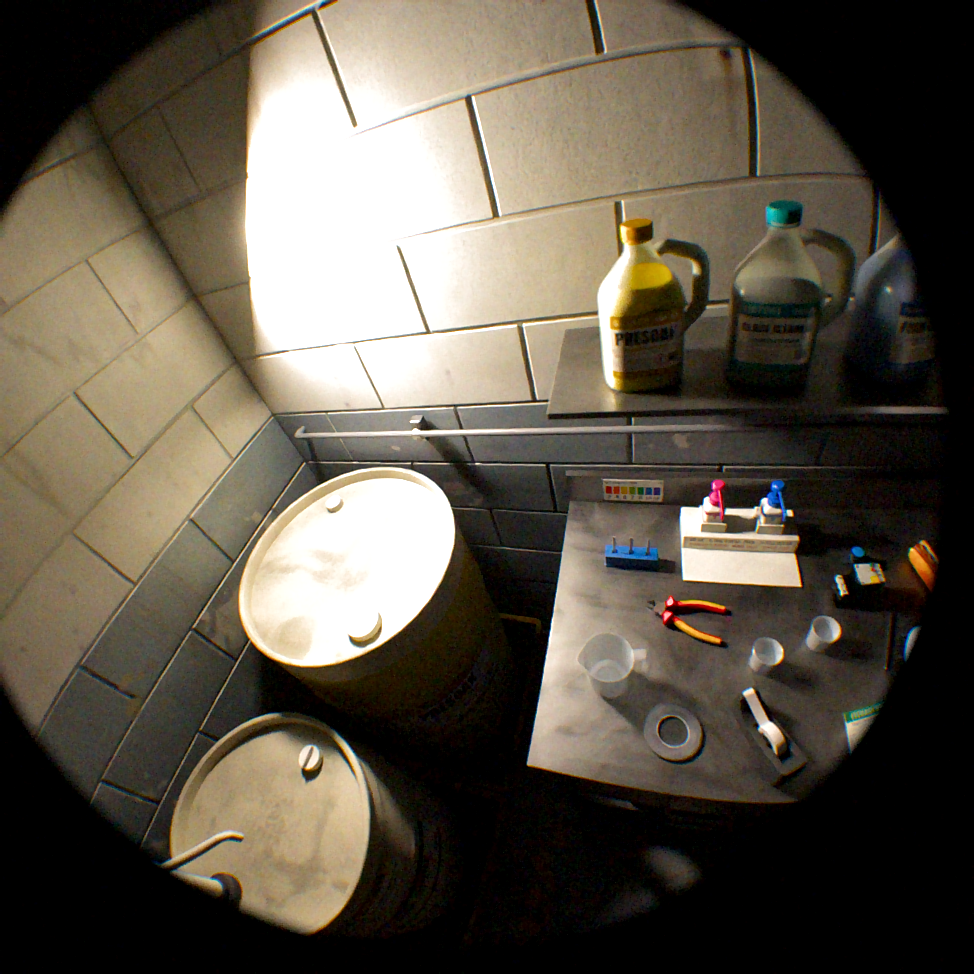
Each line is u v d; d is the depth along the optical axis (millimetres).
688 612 867
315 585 1075
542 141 641
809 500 925
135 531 943
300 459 1447
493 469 1213
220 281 1027
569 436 1047
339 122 702
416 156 711
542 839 1291
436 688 1057
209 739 1089
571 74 565
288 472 1396
